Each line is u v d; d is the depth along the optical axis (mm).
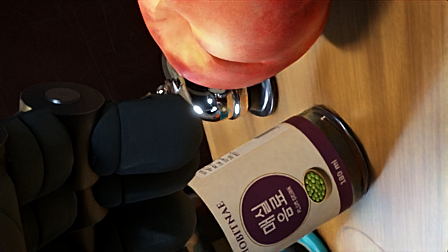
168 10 361
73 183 151
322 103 457
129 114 152
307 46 366
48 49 954
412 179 410
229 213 416
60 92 152
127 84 1037
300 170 428
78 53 978
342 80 424
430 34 336
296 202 426
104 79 1015
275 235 426
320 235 560
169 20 363
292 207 426
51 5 928
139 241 191
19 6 907
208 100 498
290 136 439
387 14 357
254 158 432
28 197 140
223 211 416
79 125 147
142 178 176
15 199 124
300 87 472
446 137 363
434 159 382
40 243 166
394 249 468
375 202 460
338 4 389
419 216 422
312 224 438
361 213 484
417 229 431
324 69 435
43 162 140
